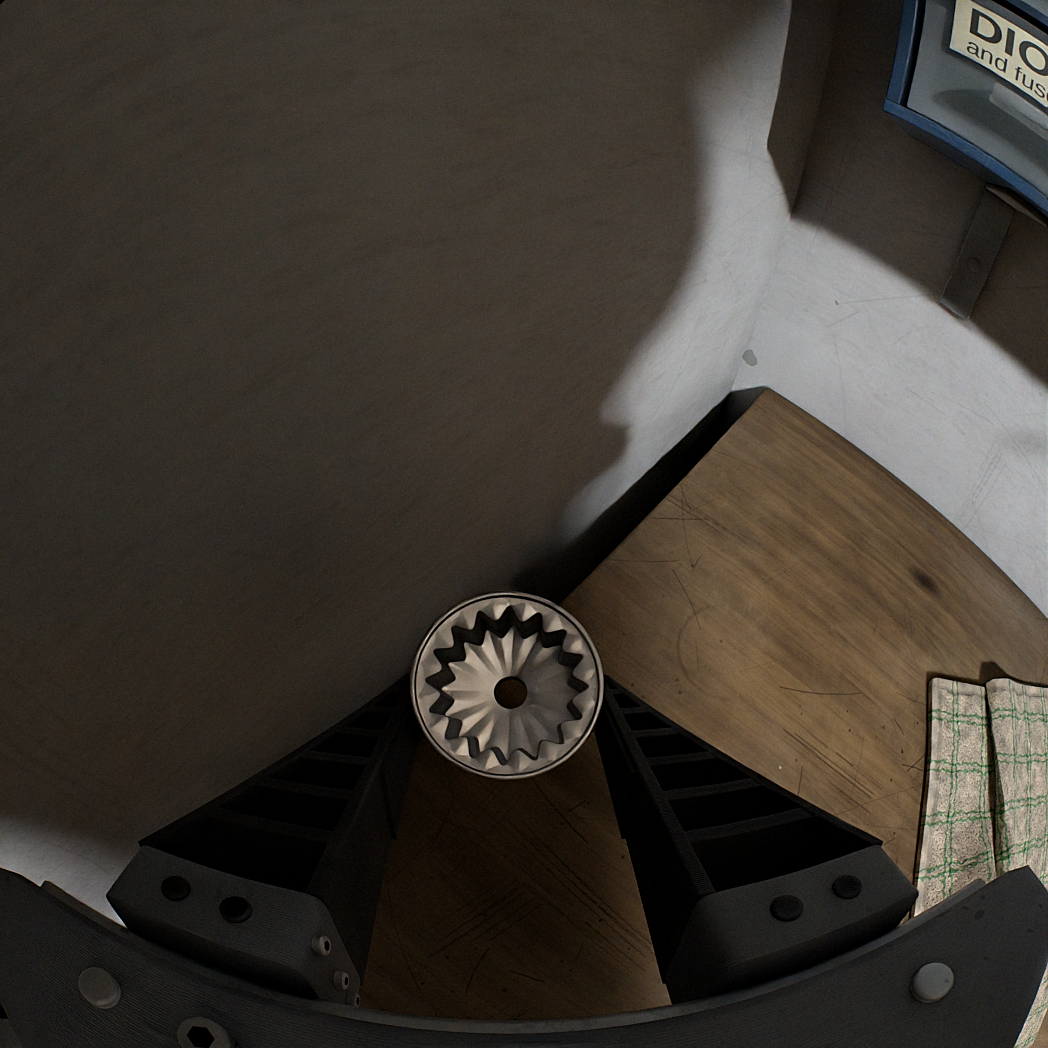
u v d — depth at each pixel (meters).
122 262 0.053
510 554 0.256
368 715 0.103
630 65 0.100
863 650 0.250
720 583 0.274
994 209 0.154
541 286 0.146
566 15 0.074
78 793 0.093
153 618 0.100
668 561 0.281
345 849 0.056
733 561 0.283
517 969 0.156
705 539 0.291
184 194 0.054
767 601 0.268
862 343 0.302
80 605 0.078
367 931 0.057
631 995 0.147
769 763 0.214
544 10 0.070
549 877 0.183
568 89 0.095
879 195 0.219
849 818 0.193
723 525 0.298
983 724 0.211
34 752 0.074
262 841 0.056
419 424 0.144
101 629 0.086
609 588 0.270
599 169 0.126
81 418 0.061
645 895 0.068
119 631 0.091
